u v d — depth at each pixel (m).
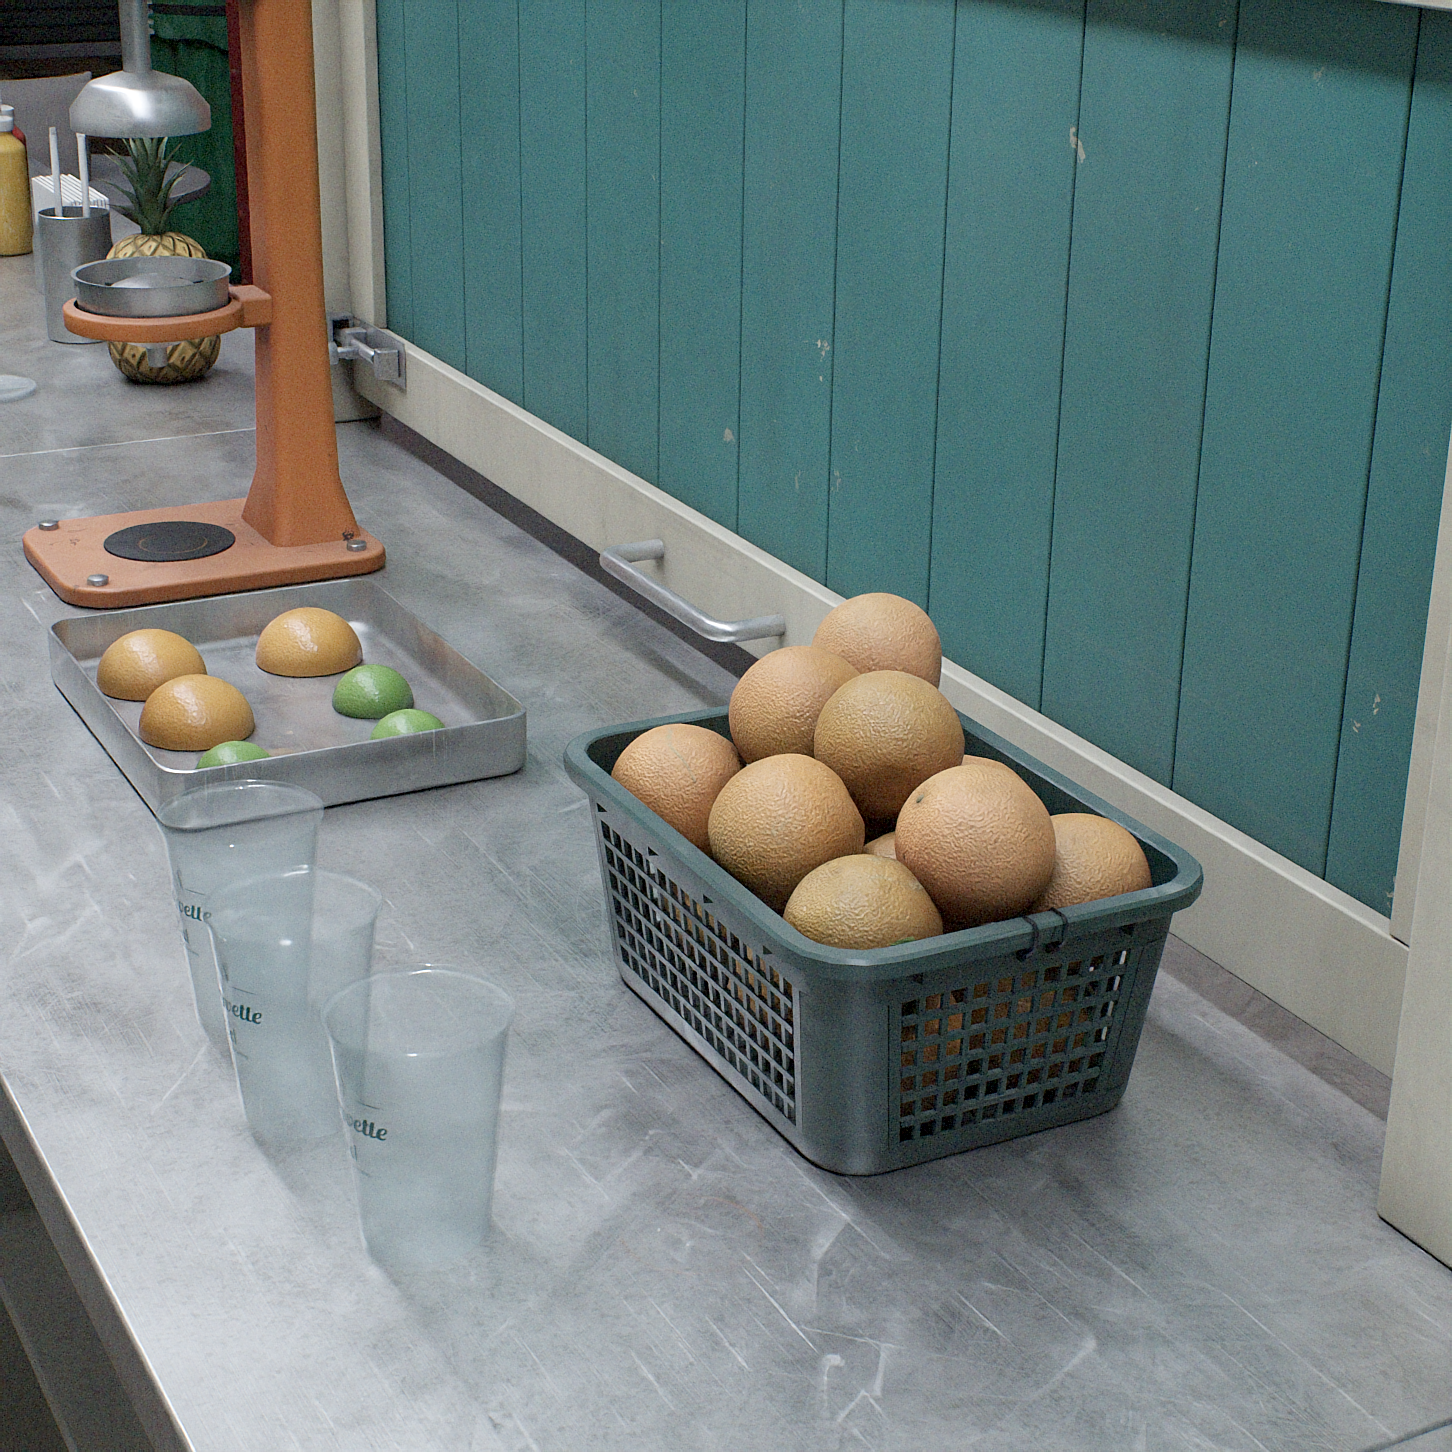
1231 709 1.283
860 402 1.564
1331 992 1.225
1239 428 1.242
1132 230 1.293
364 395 2.341
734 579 1.725
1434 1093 1.094
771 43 1.592
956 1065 1.171
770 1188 1.157
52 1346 1.739
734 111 1.649
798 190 1.591
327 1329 1.051
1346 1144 1.201
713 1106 1.224
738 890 1.157
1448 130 1.085
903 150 1.474
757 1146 1.191
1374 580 1.172
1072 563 1.388
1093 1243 1.120
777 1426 0.996
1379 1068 1.202
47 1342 1.743
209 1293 1.073
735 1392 1.016
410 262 2.221
